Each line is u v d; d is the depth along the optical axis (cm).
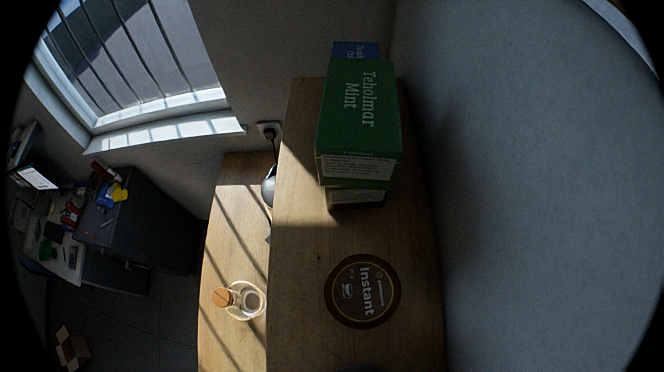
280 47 54.4
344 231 31.4
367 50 35.2
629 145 5.3
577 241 9.0
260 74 61.7
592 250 7.8
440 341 24.7
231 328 64.0
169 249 126.0
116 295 140.0
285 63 59.1
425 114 34.9
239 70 59.5
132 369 112.0
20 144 41.7
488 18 15.2
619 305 5.1
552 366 8.4
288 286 28.2
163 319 137.0
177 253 134.3
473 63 19.6
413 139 38.1
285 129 39.0
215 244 76.3
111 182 92.4
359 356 24.3
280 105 73.1
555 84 10.0
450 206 27.6
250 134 84.9
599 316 6.2
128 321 131.5
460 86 23.0
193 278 153.7
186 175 108.8
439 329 25.4
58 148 72.5
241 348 61.2
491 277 18.0
